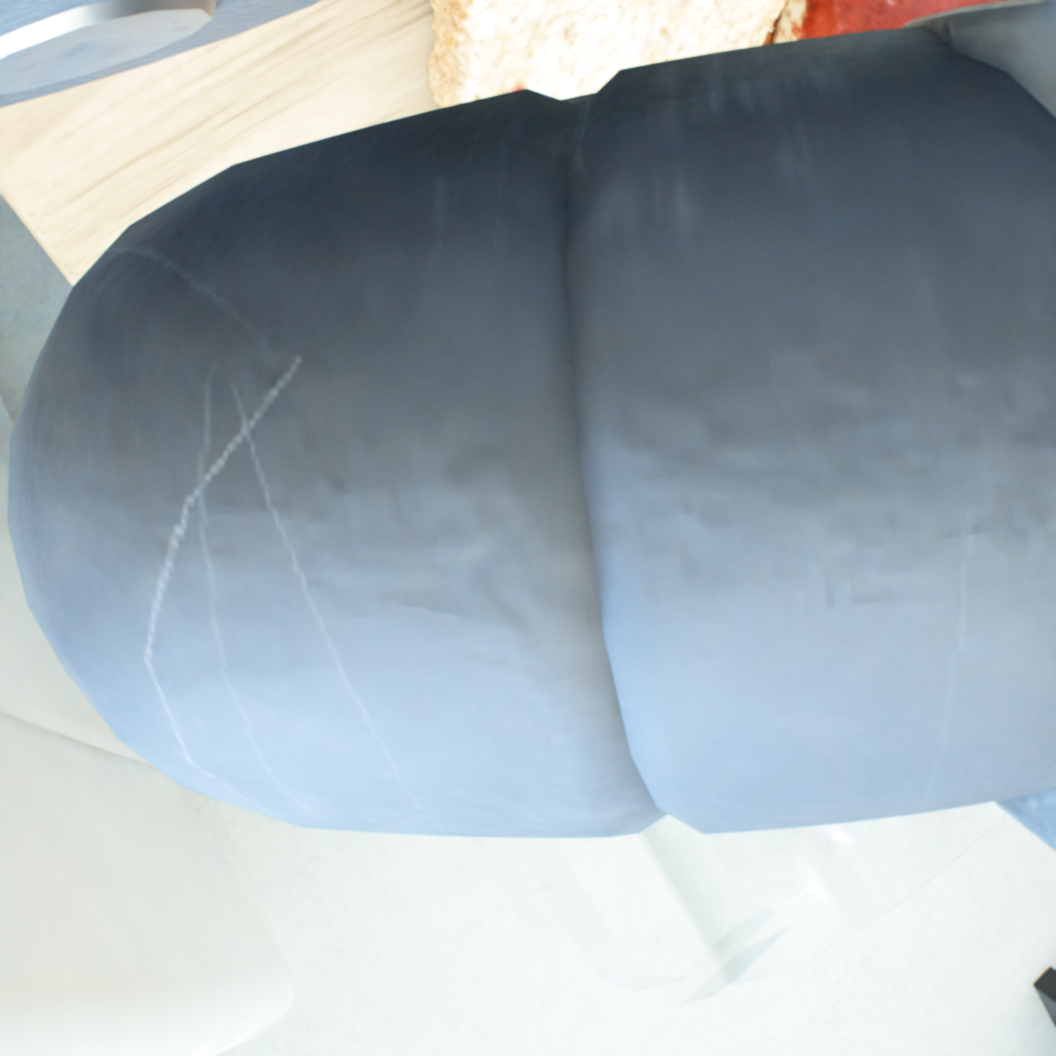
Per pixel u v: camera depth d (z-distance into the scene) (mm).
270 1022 267
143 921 214
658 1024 310
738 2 140
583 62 133
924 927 299
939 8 132
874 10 141
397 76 133
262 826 374
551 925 336
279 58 120
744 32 147
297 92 126
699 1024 306
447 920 345
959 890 302
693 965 317
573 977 325
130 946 197
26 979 148
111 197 123
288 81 124
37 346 497
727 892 327
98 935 187
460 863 354
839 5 145
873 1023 287
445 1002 330
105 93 110
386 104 136
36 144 110
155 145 120
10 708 231
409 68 133
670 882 334
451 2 120
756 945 315
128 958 192
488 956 336
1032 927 283
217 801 382
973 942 289
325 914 354
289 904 358
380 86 133
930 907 302
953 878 305
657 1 131
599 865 343
